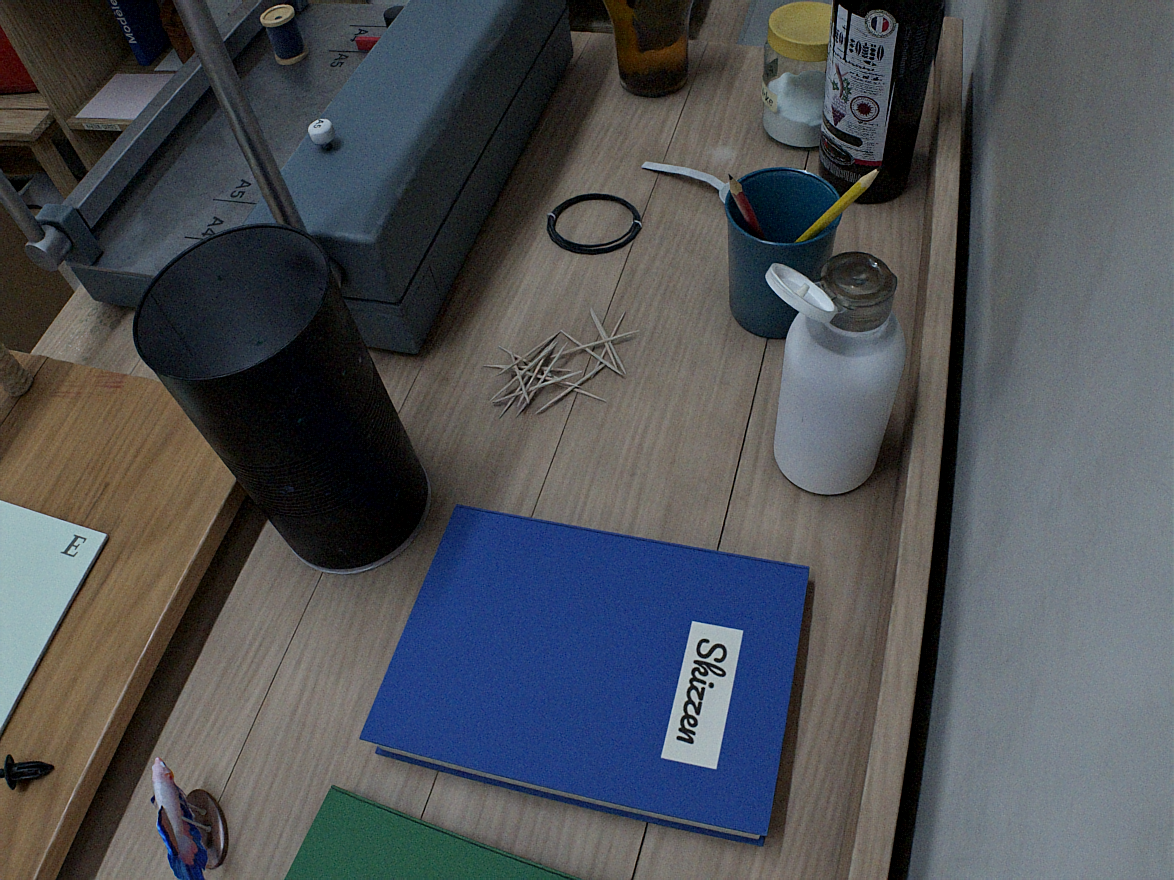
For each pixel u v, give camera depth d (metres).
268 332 0.507
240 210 0.680
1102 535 0.251
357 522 0.512
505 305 0.668
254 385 0.400
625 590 0.507
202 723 0.505
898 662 0.432
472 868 0.430
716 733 0.450
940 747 0.419
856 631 0.499
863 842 0.385
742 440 0.580
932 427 0.506
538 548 0.529
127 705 0.478
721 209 0.704
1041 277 0.392
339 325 0.430
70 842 0.441
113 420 0.590
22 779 0.449
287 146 0.721
